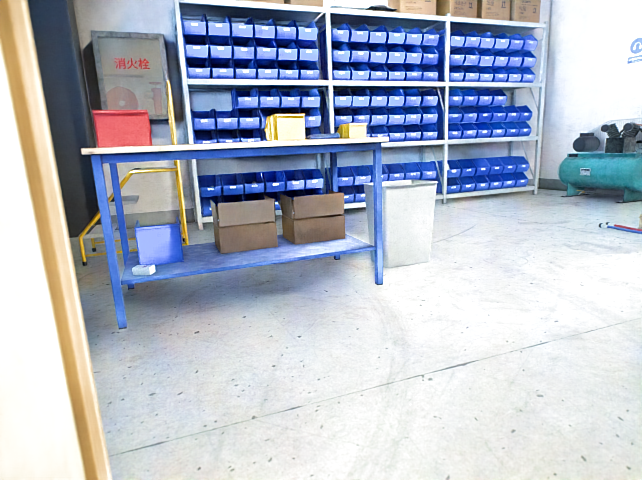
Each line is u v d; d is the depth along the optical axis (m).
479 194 5.393
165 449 1.117
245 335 1.782
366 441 1.113
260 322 1.909
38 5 3.693
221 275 2.657
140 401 1.339
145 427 1.211
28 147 0.565
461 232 3.590
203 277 2.632
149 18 4.184
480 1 5.035
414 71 4.920
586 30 5.410
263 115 4.609
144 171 3.063
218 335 1.794
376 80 4.661
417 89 4.945
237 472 1.026
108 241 1.813
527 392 1.296
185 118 4.425
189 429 1.193
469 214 4.440
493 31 5.440
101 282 2.622
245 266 2.066
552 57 5.910
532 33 5.820
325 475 1.005
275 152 2.001
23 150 0.564
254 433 1.164
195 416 1.251
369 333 1.749
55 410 0.570
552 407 1.219
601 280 2.259
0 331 0.429
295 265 2.808
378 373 1.441
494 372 1.415
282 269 2.729
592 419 1.160
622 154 4.722
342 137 2.240
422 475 0.992
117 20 4.093
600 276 2.323
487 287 2.230
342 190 5.074
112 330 1.894
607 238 3.161
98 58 3.910
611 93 5.208
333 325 1.843
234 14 4.299
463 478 0.977
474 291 2.179
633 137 4.761
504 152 6.040
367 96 4.671
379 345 1.641
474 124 5.548
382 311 1.973
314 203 2.416
